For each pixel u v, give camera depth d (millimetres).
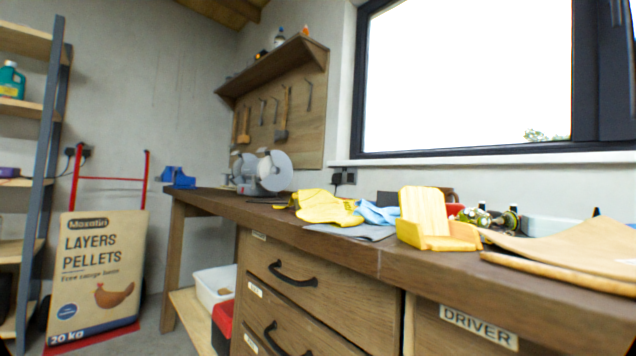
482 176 746
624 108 606
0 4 1375
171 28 1989
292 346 511
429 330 312
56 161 1526
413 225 358
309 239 442
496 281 235
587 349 189
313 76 1391
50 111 1250
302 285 461
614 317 181
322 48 1293
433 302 312
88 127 1648
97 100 1679
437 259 293
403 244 360
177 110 2018
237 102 2177
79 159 1454
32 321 1450
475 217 496
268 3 1948
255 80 1775
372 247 342
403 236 382
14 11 1427
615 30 627
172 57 1993
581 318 193
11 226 1423
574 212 598
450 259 296
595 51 665
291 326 519
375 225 506
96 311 1360
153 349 1301
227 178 1212
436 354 304
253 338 629
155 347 1316
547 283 236
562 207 613
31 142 1478
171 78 1988
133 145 1814
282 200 1010
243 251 734
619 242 381
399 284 307
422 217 411
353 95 1307
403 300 407
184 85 2054
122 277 1431
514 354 250
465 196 776
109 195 1719
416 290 291
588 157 570
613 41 629
